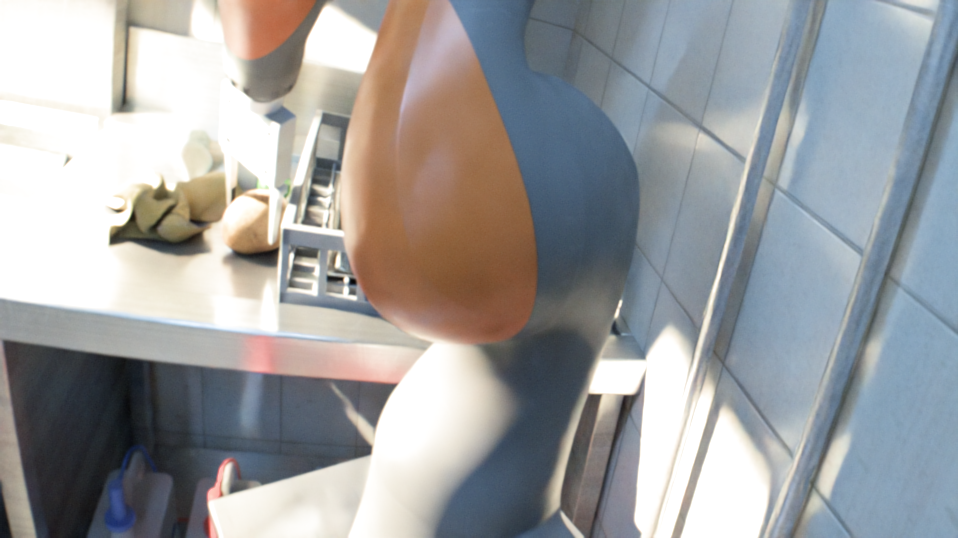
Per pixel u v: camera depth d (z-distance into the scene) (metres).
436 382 0.498
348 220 0.382
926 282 0.540
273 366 0.715
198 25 1.096
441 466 0.460
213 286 0.746
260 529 0.554
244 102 0.711
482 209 0.383
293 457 1.425
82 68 0.940
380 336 0.784
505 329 0.427
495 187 0.387
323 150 1.224
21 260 0.604
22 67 0.878
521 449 0.482
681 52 0.982
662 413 0.920
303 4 0.662
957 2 0.487
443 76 0.383
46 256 0.633
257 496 0.585
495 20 0.410
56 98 0.928
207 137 1.013
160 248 0.760
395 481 0.463
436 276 0.374
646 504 0.936
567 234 0.423
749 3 0.829
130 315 0.613
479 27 0.401
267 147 0.747
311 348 0.732
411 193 0.366
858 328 0.554
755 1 0.817
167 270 0.729
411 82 0.378
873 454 0.570
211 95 1.138
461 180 0.377
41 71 0.900
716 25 0.897
